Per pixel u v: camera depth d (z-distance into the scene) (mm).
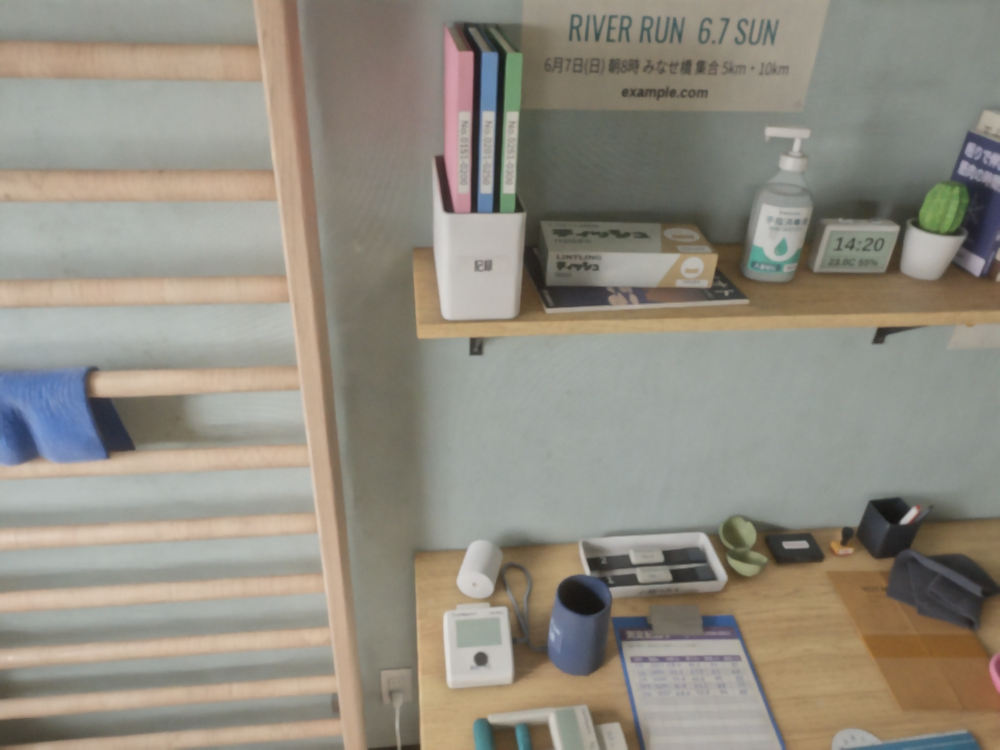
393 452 1329
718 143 1093
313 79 983
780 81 1054
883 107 1092
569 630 1188
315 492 1180
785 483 1482
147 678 1576
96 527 1231
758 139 1096
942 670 1264
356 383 1243
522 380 1278
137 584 1322
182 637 1406
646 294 997
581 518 1470
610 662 1260
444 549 1472
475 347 1220
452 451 1343
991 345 1353
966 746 1147
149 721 1653
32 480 1273
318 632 1428
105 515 1331
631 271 1002
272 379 1106
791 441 1424
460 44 835
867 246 1070
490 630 1232
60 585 1408
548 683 1222
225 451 1177
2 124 969
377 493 1376
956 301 1026
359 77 988
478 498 1411
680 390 1328
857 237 1062
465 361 1244
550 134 1057
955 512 1586
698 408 1355
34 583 1398
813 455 1450
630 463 1407
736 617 1351
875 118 1100
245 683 1494
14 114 964
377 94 1002
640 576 1397
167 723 1663
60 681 1550
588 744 1103
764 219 1012
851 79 1064
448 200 982
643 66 1022
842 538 1484
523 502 1429
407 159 1053
